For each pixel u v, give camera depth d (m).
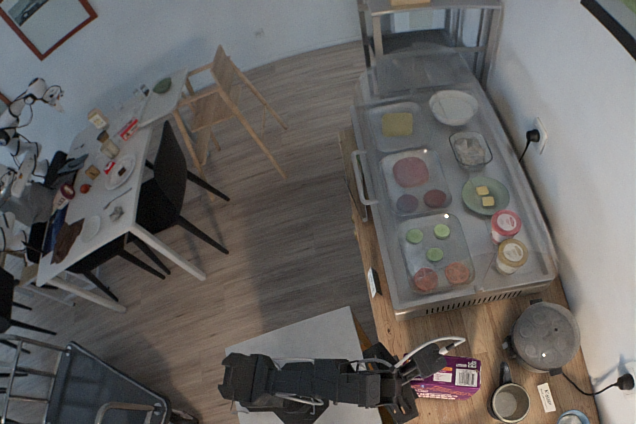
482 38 0.839
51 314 1.878
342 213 1.937
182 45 1.588
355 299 1.878
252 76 2.106
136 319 1.867
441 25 1.106
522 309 0.948
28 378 1.820
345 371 0.565
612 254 0.681
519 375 0.929
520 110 0.836
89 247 1.138
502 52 0.773
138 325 1.863
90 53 1.145
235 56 1.930
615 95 0.467
